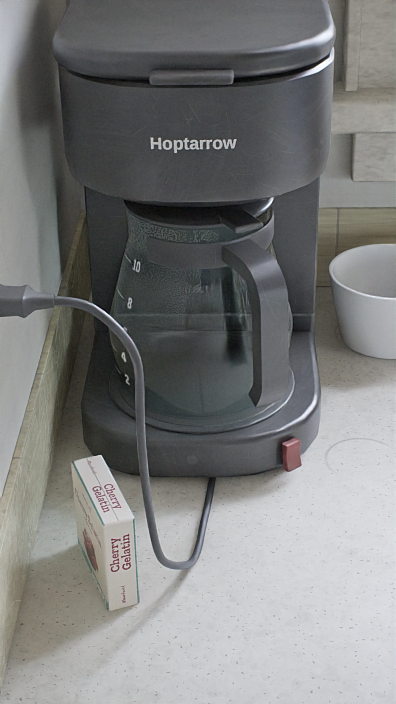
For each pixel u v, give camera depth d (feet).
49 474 2.978
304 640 2.466
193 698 2.333
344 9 3.423
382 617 2.520
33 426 2.742
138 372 2.239
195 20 2.625
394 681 2.362
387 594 2.582
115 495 2.520
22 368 2.712
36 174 2.912
